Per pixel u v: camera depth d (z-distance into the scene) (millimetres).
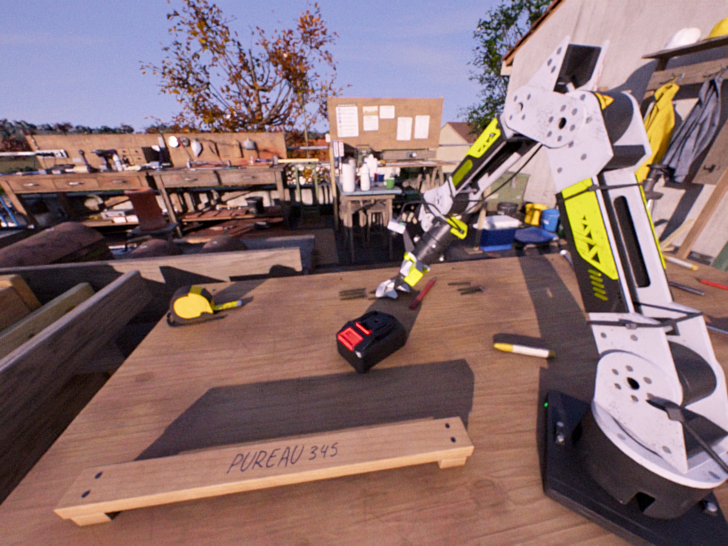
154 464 273
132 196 2206
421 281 682
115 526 256
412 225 3897
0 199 2198
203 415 358
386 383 401
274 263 790
